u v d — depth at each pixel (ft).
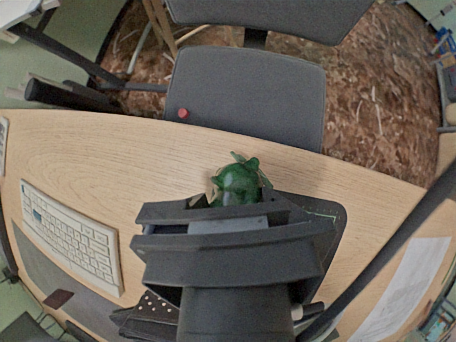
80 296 0.744
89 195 0.674
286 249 0.232
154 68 2.942
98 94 2.654
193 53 1.461
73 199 0.680
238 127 1.525
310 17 0.827
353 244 0.673
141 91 2.986
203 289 0.210
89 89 2.391
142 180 0.662
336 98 2.936
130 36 2.862
